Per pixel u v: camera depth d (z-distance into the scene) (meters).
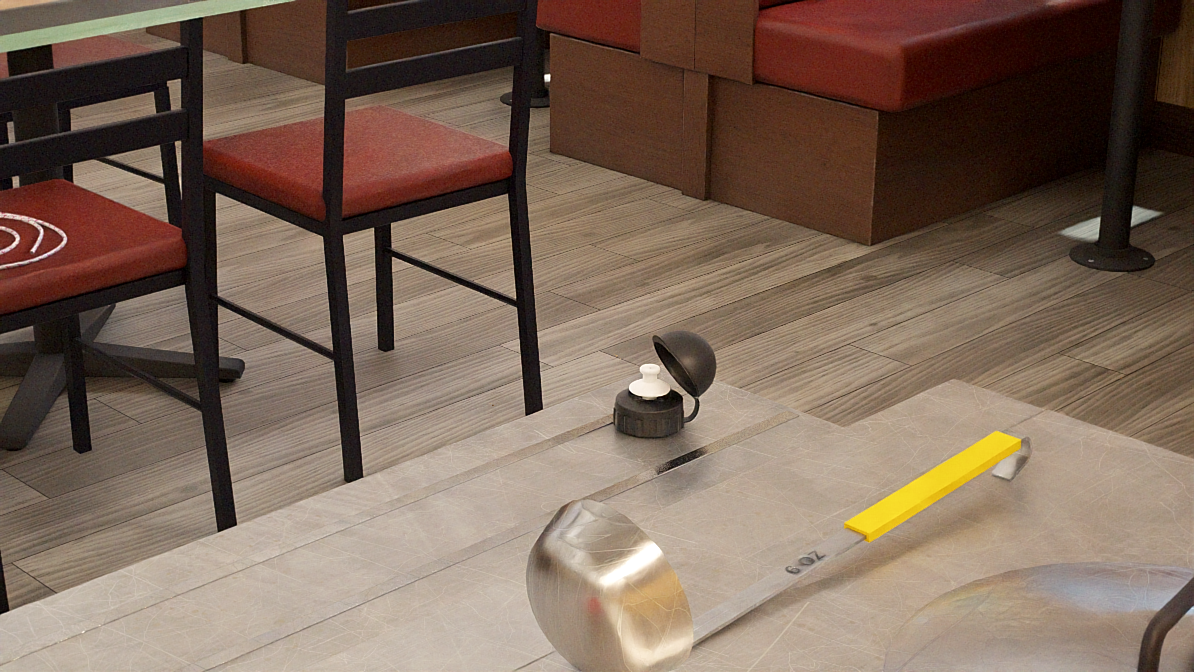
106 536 3.021
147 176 4.065
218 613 1.188
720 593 1.093
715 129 4.552
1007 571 1.094
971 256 4.266
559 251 4.270
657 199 4.619
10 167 2.612
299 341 3.226
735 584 1.103
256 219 4.455
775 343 3.786
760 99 4.432
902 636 1.025
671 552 1.137
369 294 4.013
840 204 4.344
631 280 4.105
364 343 3.766
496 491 1.346
